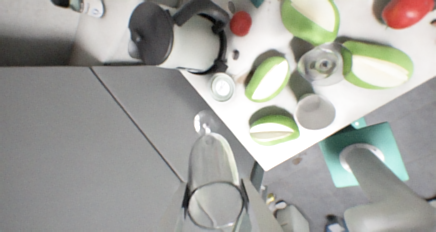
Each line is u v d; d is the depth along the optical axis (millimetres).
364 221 356
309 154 1309
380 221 339
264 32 427
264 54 441
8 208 190
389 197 368
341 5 353
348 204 1293
